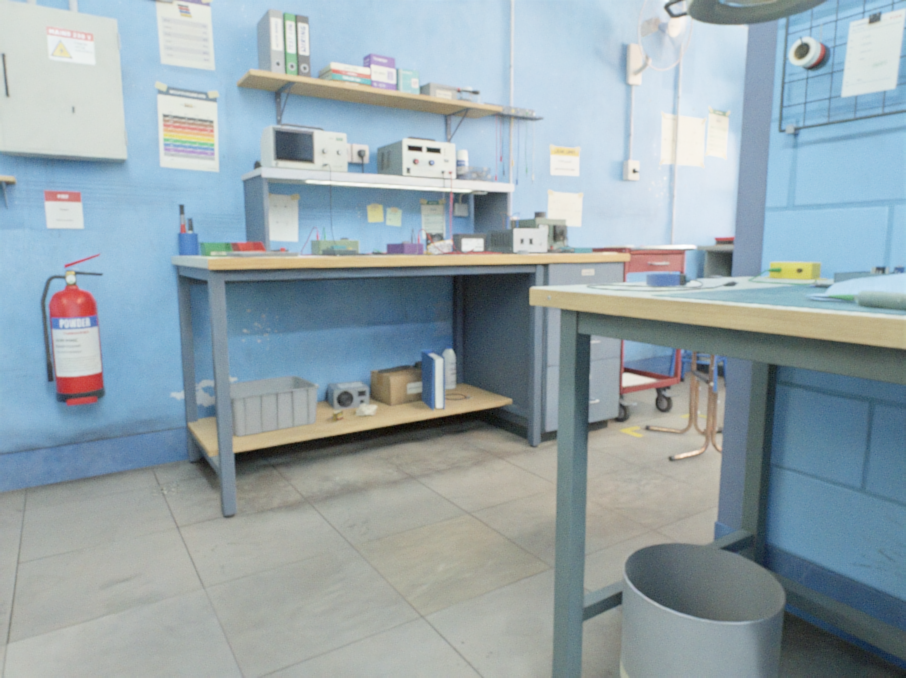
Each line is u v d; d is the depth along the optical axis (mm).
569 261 2540
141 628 1378
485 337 2909
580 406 1052
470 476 2287
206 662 1264
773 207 1393
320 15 2559
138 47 2219
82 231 2193
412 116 2842
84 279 2213
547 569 1626
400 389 2658
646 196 3761
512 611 1436
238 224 2480
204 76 2348
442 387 2567
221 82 2383
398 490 2157
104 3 2148
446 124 2945
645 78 3636
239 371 2551
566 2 3250
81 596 1503
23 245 2104
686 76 3829
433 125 2907
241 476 2293
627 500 2066
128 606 1461
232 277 1856
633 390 2957
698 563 1138
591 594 1168
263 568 1633
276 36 2287
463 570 1620
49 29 1975
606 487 2178
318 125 2609
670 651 936
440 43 2876
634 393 3581
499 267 2397
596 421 2791
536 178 3281
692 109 3897
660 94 3722
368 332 2851
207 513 1973
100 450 2306
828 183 1289
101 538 1804
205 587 1543
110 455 2326
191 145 2350
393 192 2836
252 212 2380
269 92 2485
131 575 1599
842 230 1273
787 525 1423
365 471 2341
